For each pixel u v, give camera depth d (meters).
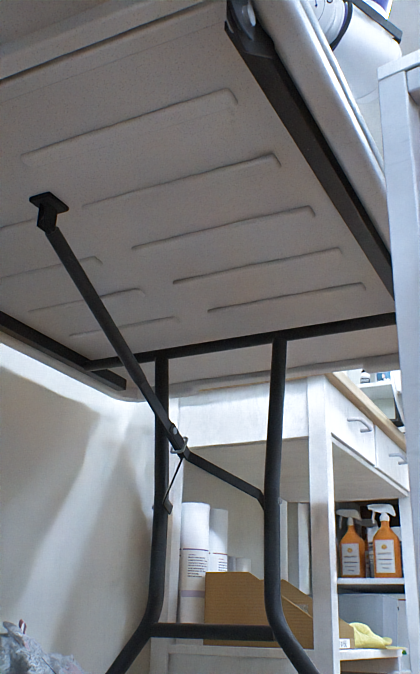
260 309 1.158
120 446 1.644
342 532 2.897
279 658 1.434
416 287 0.552
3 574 1.260
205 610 1.580
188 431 1.724
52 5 0.612
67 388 1.502
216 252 1.003
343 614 1.981
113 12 0.596
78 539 1.459
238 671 1.465
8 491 1.302
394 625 2.043
